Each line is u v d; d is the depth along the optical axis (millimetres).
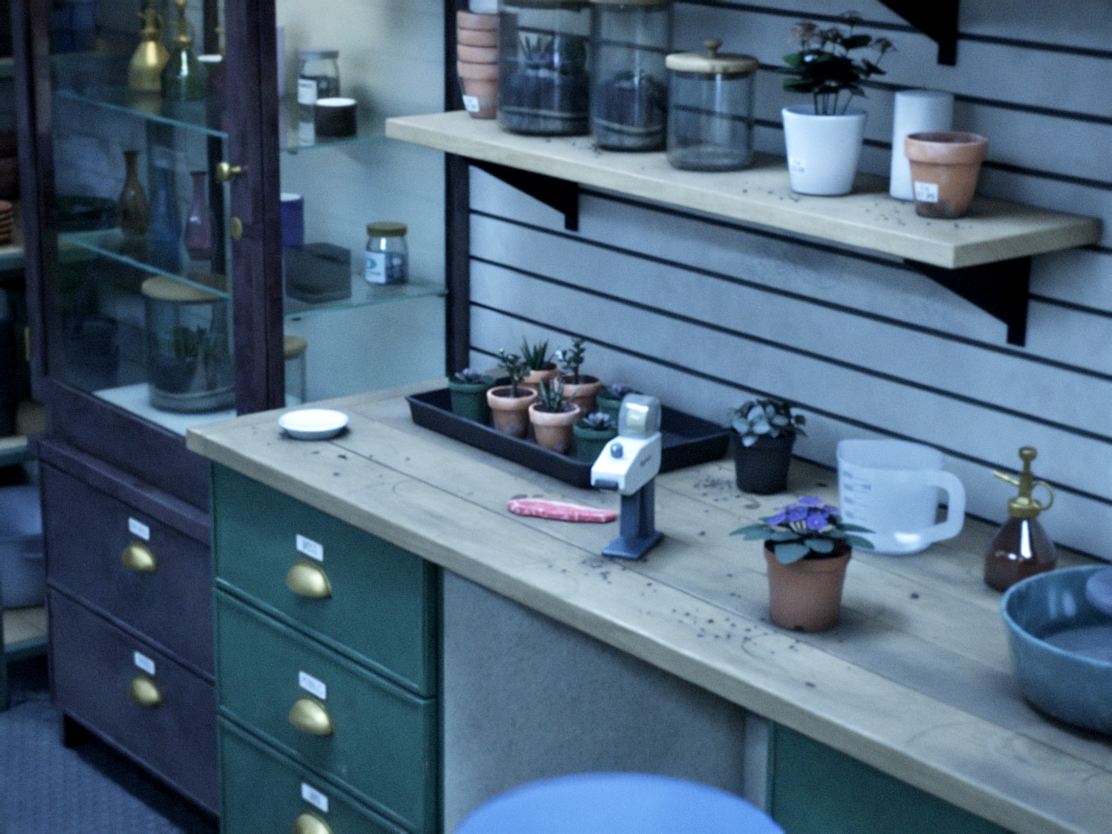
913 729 2313
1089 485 2800
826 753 2391
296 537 3173
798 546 2521
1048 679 2294
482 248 3706
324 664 3172
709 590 2692
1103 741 2290
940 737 2295
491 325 3721
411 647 2989
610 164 3039
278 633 3260
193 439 3310
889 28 2946
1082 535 2821
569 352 3570
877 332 3040
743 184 2907
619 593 2680
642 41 3315
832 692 2403
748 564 2781
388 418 3375
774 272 3177
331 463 3158
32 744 4376
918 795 2294
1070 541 2838
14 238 4488
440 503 2995
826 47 3028
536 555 2804
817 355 3148
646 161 3064
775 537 2533
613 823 241
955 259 2566
